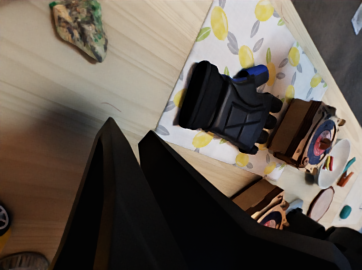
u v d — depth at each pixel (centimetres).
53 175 16.7
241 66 22.9
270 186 30.0
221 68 21.6
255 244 5.6
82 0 13.0
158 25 17.0
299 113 27.6
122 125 18.3
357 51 187.6
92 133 17.1
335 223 64.2
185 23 18.1
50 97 14.8
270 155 32.0
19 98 13.9
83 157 17.4
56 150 16.1
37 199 16.7
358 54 190.4
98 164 6.2
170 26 17.5
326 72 32.6
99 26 13.7
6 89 13.4
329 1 144.2
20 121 14.4
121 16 15.4
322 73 32.1
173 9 17.2
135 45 16.6
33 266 17.1
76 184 17.9
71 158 16.9
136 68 17.2
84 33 12.7
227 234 6.1
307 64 29.1
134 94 17.9
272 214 29.4
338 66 179.9
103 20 14.9
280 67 26.4
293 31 25.5
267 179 34.2
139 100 18.3
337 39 165.1
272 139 29.7
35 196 16.5
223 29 20.1
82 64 15.1
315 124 26.7
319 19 145.4
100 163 6.3
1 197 15.3
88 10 13.0
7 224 14.8
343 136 44.7
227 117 20.8
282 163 34.8
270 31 23.4
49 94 14.7
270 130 29.8
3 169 14.8
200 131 23.0
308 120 26.4
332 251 5.4
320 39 153.8
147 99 18.6
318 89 32.8
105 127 6.6
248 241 5.7
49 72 14.3
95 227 5.3
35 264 17.4
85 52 15.0
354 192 63.3
